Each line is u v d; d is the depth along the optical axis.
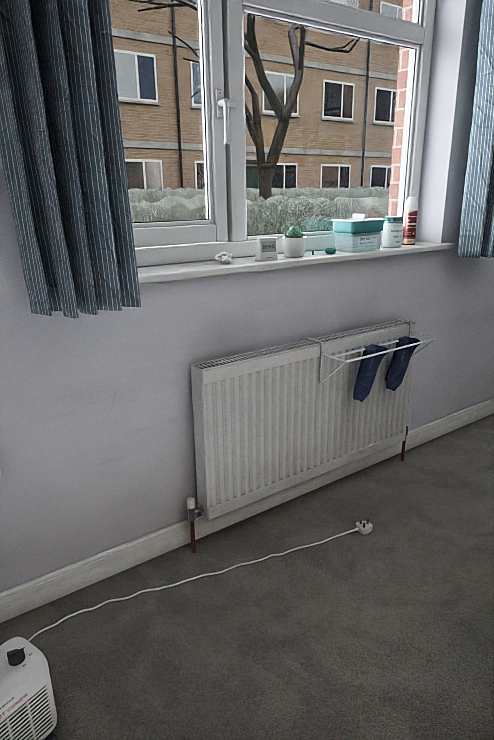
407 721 1.196
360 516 1.955
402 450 2.335
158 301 1.524
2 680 1.048
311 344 1.805
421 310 2.255
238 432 1.700
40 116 1.024
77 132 1.107
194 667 1.340
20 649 1.087
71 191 1.100
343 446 2.029
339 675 1.312
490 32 1.855
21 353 1.340
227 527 1.896
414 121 2.138
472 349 2.571
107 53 1.080
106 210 1.142
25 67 1.031
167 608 1.533
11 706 1.049
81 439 1.497
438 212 2.192
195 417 1.650
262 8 1.622
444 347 2.427
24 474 1.427
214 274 1.558
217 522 1.866
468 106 2.087
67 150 1.070
